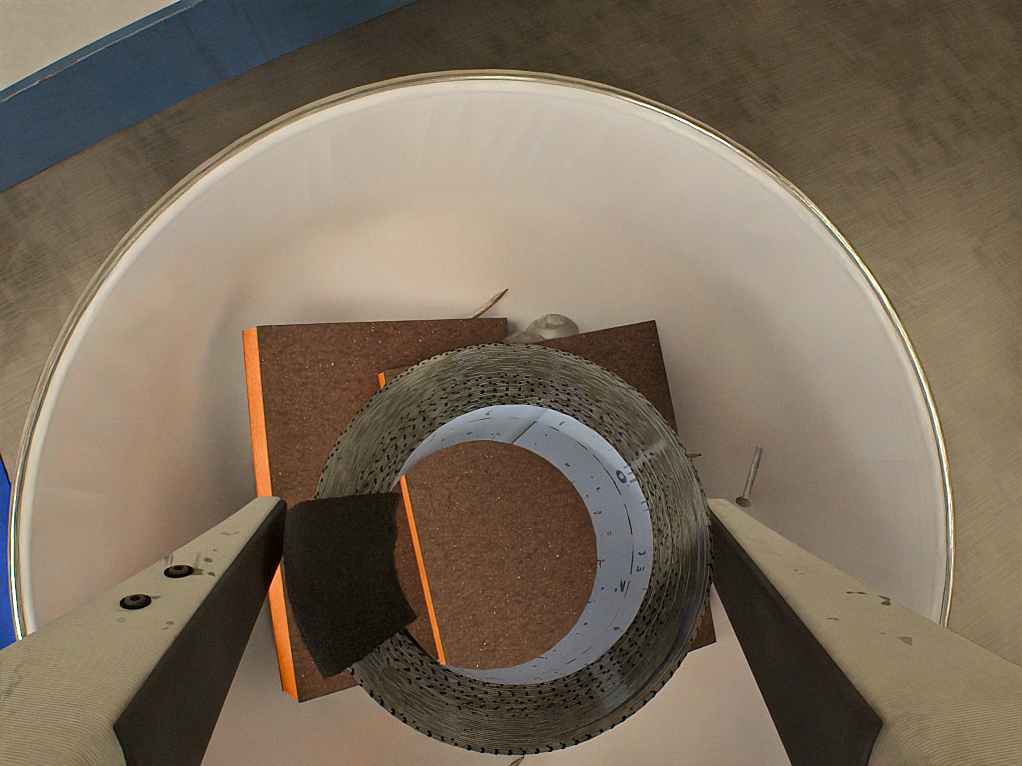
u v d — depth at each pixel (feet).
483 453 0.828
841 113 1.175
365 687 0.317
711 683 0.910
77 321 0.540
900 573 0.696
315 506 0.326
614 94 0.638
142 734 0.207
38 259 1.083
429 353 0.891
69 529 0.597
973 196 1.166
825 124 1.170
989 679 0.217
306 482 0.788
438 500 0.810
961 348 1.125
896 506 0.711
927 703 0.207
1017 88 1.204
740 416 0.953
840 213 1.148
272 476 0.765
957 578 1.071
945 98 1.191
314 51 1.151
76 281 1.080
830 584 0.294
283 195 0.693
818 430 0.831
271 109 1.133
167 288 0.654
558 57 1.166
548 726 0.329
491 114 0.673
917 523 0.679
